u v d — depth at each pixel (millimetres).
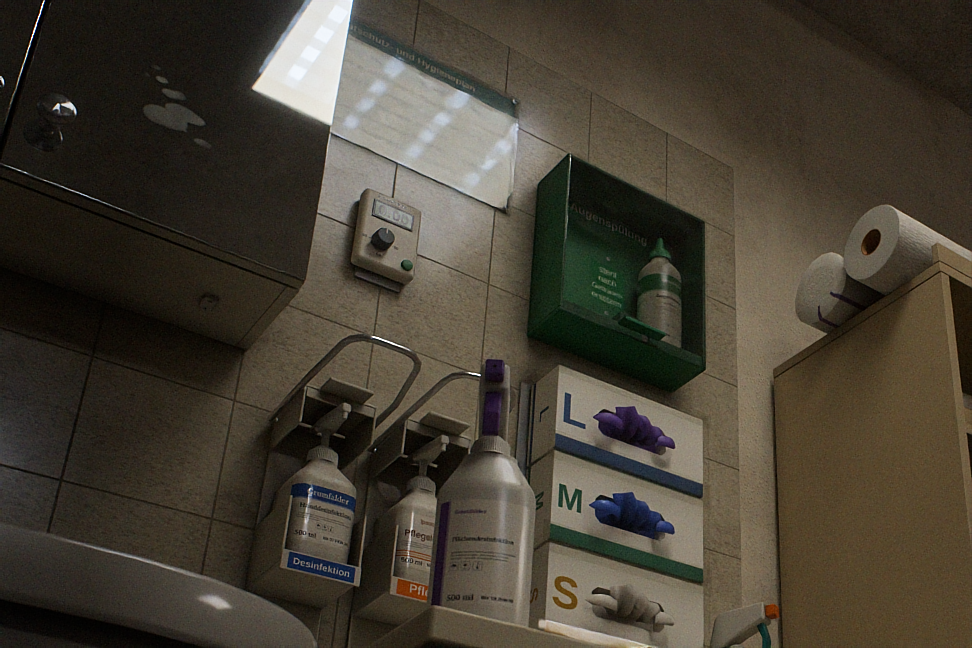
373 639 1464
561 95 2024
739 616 1708
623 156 2067
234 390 1470
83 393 1355
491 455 1127
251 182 1386
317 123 1473
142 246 1323
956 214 2719
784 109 2438
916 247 1892
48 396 1330
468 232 1791
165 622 857
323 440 1455
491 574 1065
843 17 2658
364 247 1632
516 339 1776
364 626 1462
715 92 2312
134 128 1317
